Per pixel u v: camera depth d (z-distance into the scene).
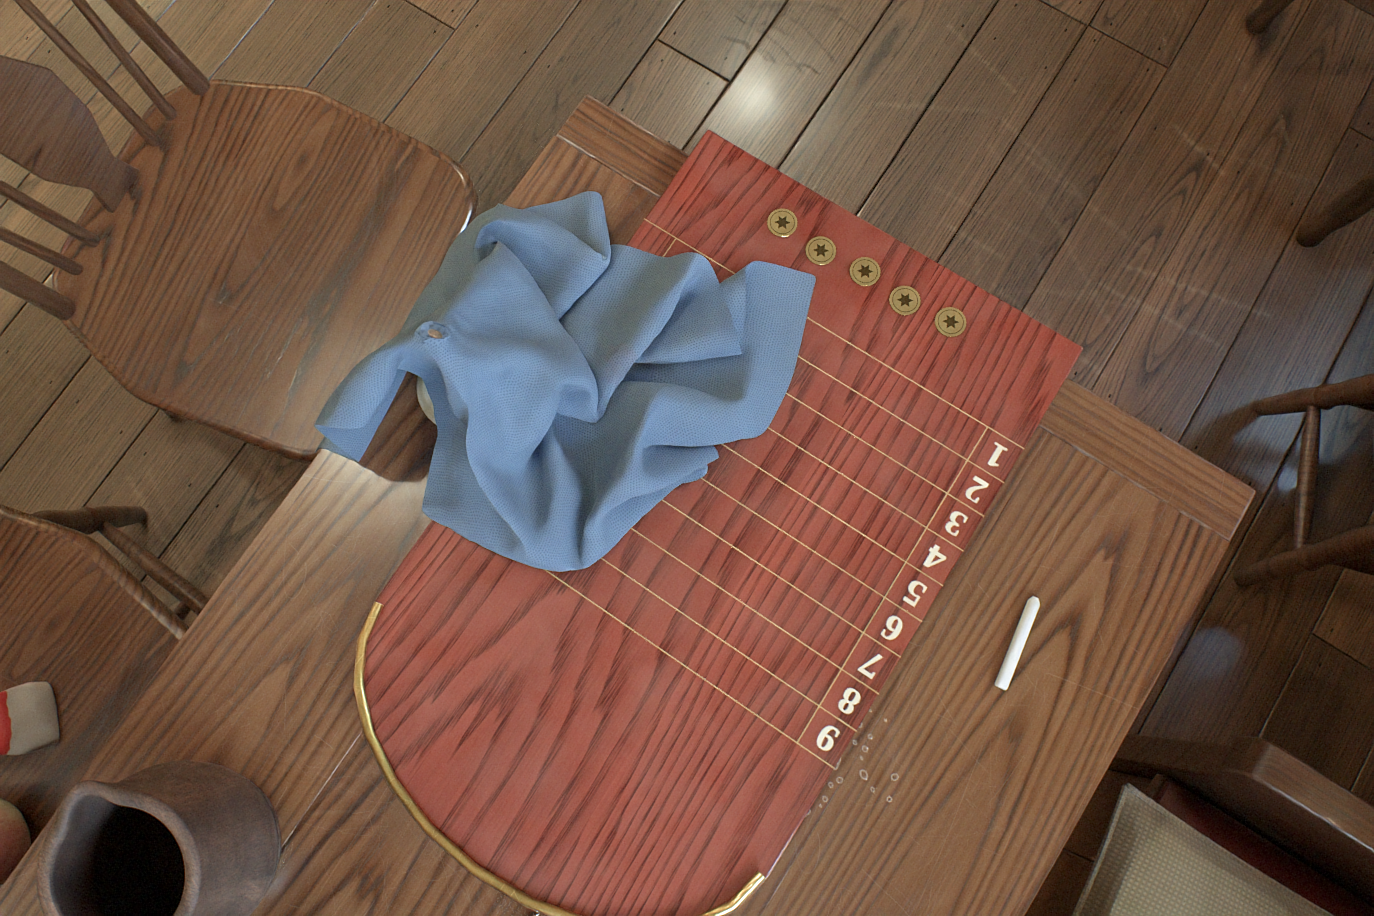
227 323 1.372
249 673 0.978
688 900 0.902
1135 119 1.876
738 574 0.966
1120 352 1.776
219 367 1.358
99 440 1.797
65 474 1.785
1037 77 1.902
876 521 0.973
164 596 1.731
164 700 0.975
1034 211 1.841
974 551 0.983
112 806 0.841
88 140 1.336
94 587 1.295
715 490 0.985
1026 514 0.990
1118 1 1.933
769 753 0.928
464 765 0.934
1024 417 0.992
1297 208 1.827
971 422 0.992
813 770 0.924
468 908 0.924
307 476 1.021
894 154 1.875
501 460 0.949
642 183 1.083
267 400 1.345
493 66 1.943
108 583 1.296
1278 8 1.824
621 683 0.946
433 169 1.414
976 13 1.936
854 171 1.870
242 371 1.355
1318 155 1.849
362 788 0.951
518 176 1.889
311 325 1.367
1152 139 1.866
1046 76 1.902
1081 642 0.961
